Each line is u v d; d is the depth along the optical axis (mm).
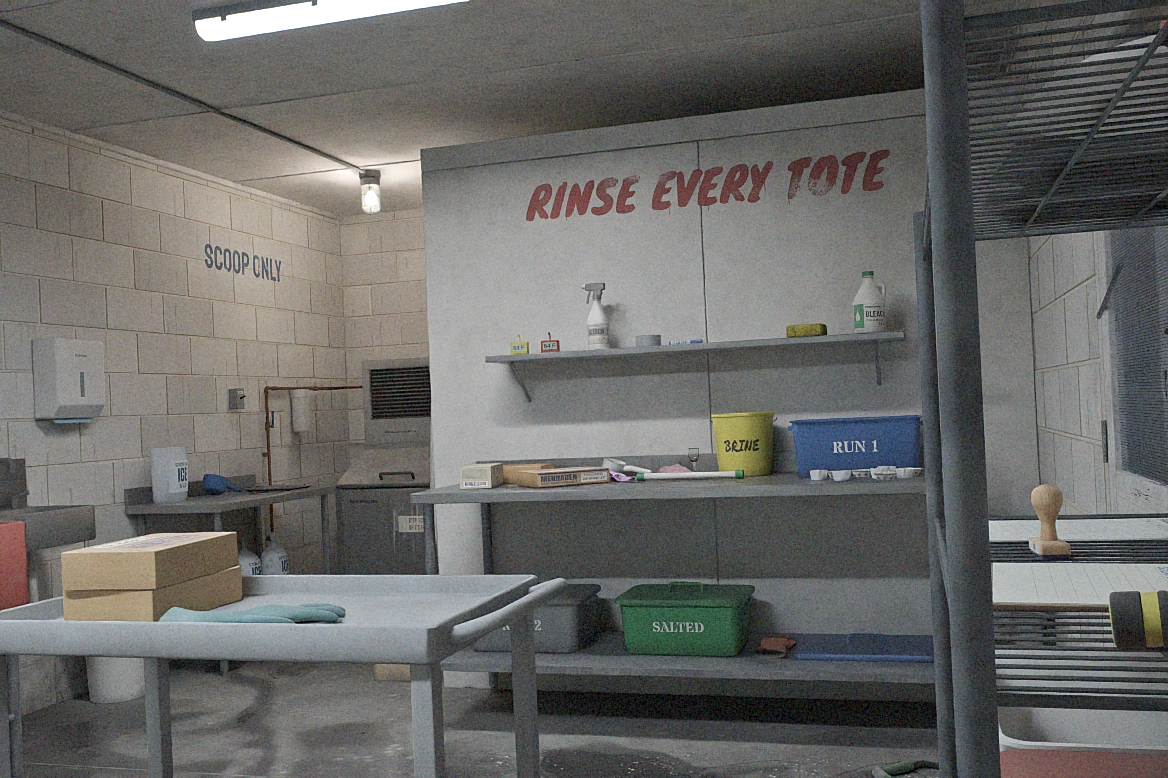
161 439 5419
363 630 1689
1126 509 2411
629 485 3881
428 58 4114
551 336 4515
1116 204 1331
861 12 3832
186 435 5608
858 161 4163
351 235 7215
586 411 4474
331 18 3444
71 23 3599
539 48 4058
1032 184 1176
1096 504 2791
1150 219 1472
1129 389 2590
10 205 4570
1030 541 1183
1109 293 2441
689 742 3753
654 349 4147
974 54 716
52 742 4105
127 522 5159
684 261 4356
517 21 3767
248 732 4119
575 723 4042
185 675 5112
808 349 4221
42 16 3527
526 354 4292
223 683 4919
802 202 4225
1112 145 1001
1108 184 1205
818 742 3689
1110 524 1385
